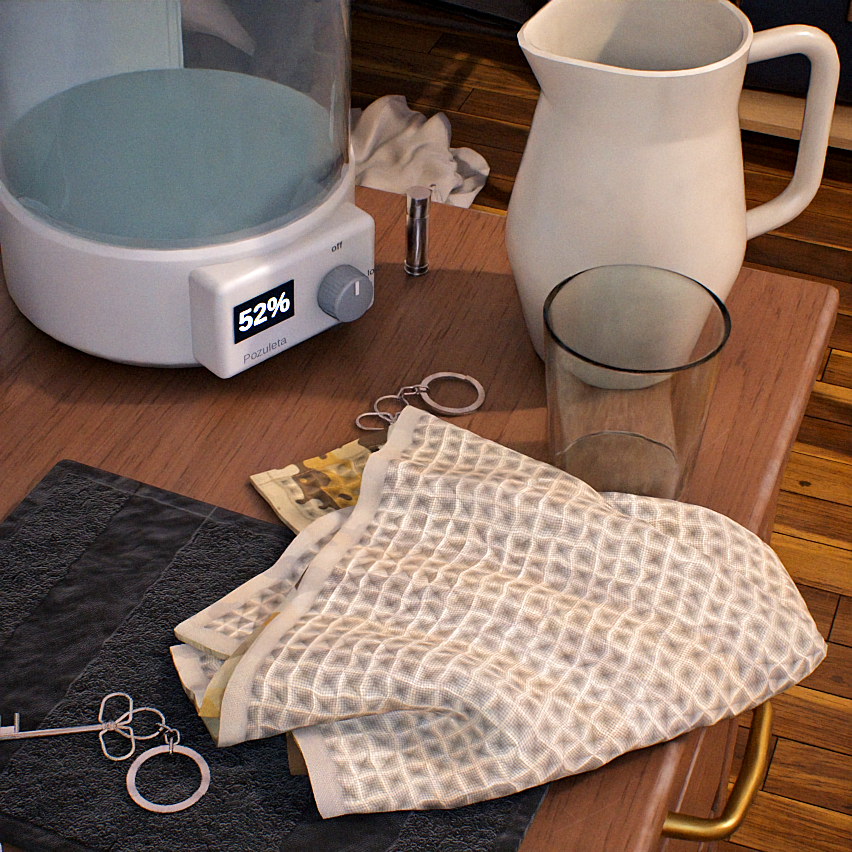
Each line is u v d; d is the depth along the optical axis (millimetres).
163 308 901
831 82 908
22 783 735
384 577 785
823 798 1892
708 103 844
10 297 979
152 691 772
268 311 905
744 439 909
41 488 863
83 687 773
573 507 804
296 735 739
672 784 756
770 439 909
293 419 911
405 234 991
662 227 868
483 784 722
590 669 750
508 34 2484
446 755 732
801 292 1001
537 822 732
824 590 2115
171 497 861
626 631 764
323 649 746
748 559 830
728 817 852
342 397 925
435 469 833
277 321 913
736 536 836
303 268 908
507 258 1017
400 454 848
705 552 826
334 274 919
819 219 2674
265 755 748
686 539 830
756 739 888
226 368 906
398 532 816
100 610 806
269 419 911
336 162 916
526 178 894
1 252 961
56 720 759
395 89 2914
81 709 764
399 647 741
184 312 904
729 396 933
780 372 949
